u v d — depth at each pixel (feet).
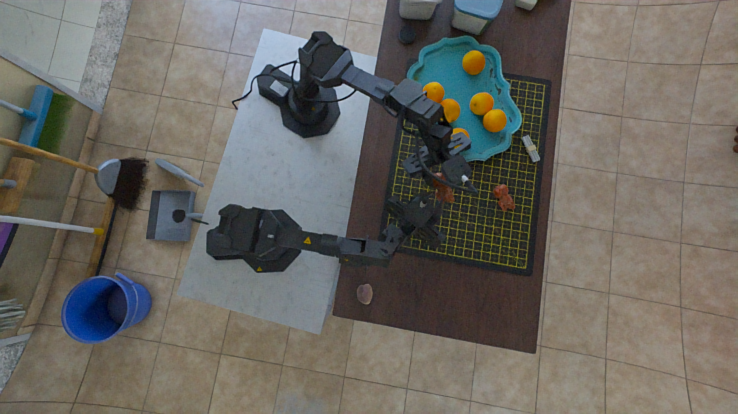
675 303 6.068
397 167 3.753
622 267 6.150
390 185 3.725
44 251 5.874
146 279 6.110
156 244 6.195
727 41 6.709
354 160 4.251
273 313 3.993
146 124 6.506
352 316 3.541
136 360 5.920
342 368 5.903
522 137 3.800
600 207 6.297
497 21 4.002
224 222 2.725
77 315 5.391
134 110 6.544
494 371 5.903
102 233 6.021
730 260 6.175
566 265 6.152
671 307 6.060
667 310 6.053
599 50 6.723
